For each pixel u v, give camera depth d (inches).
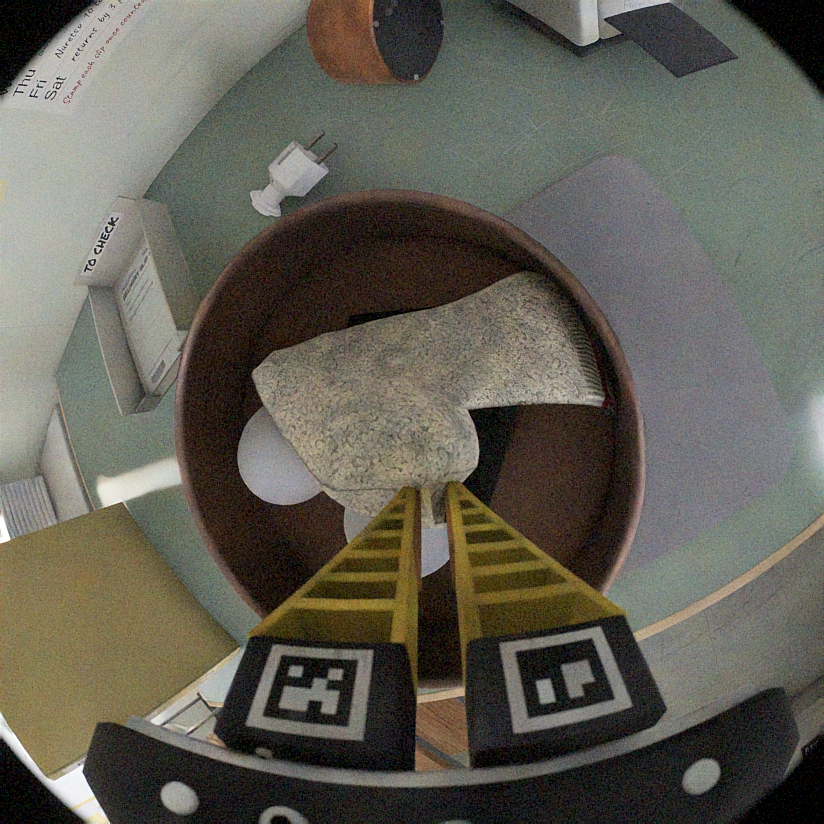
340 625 2.83
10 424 18.51
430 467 4.63
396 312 8.35
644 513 7.92
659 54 4.65
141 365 13.67
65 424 18.79
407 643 2.43
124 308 13.91
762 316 6.37
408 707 2.09
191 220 11.98
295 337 10.43
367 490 5.23
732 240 6.37
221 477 10.60
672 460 7.56
